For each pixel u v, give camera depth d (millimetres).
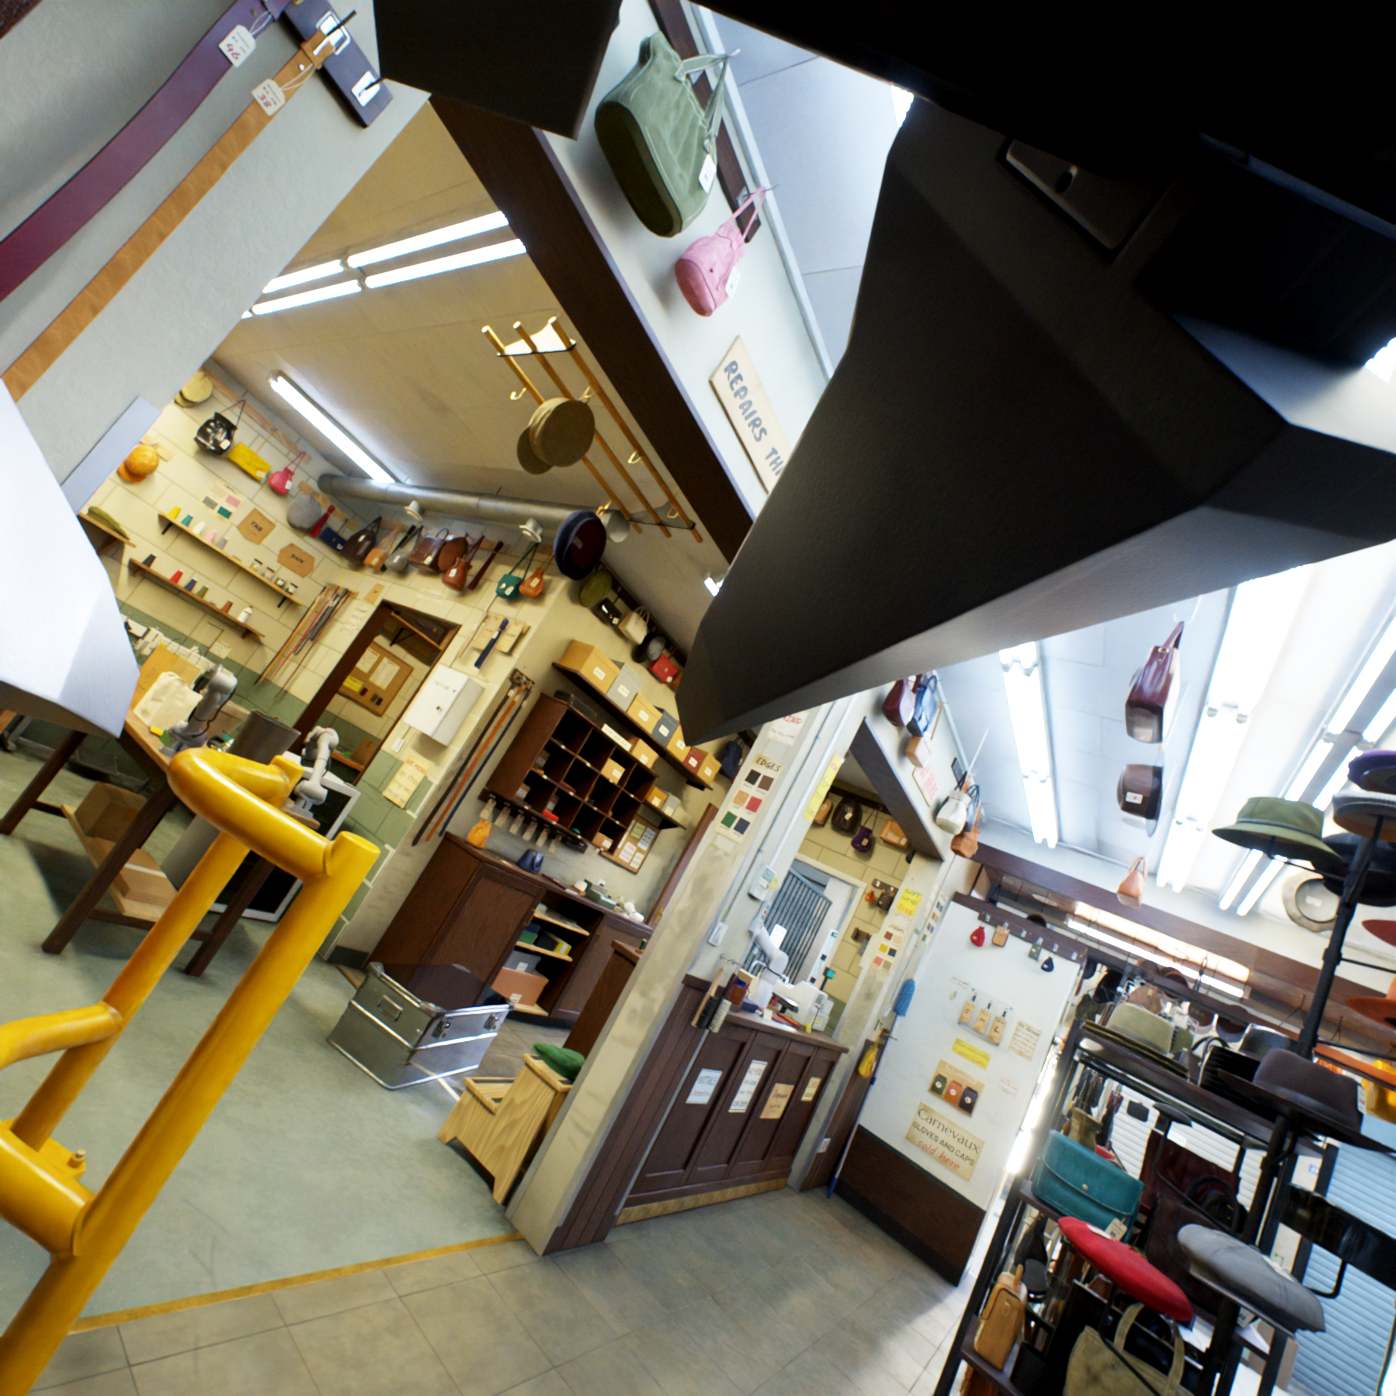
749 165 1680
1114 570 54
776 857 2803
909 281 72
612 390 2832
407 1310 1789
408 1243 2024
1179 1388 1727
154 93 883
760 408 1952
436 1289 1910
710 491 2038
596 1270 2396
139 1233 1583
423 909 3971
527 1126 2545
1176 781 3376
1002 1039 4687
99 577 78
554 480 3856
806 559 83
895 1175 4618
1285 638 2210
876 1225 4540
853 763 5846
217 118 934
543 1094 2573
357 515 5932
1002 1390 1828
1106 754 3487
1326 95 54
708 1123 3151
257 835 1206
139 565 4788
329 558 5854
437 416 3876
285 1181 1996
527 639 4266
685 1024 2627
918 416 69
